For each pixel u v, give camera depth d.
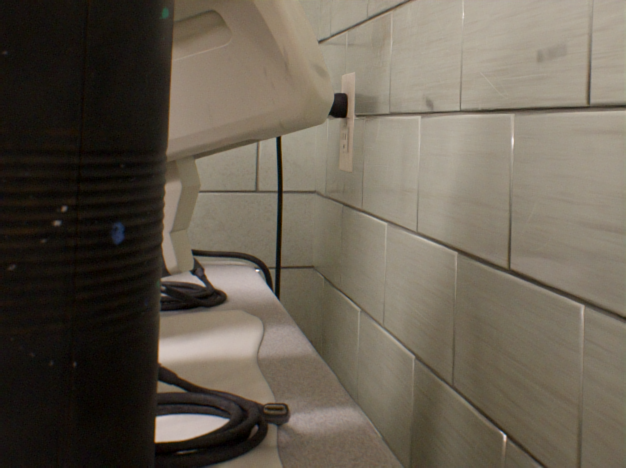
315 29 1.210
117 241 0.244
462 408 0.634
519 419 0.539
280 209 0.996
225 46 0.360
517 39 0.559
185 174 0.374
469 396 0.621
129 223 0.249
